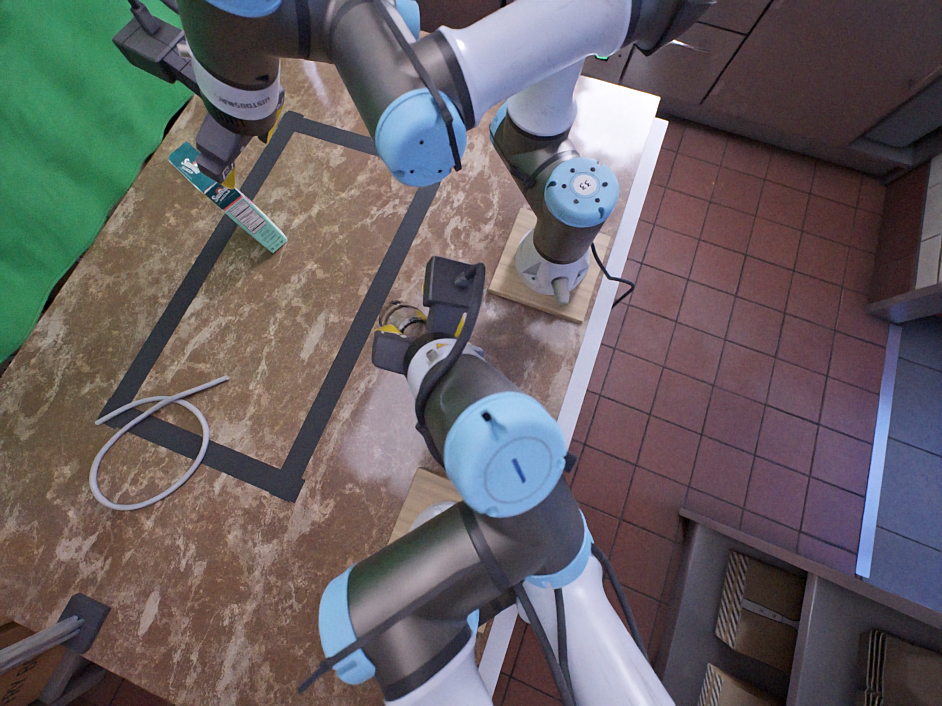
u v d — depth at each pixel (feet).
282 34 0.795
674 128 5.329
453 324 1.026
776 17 3.805
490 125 1.650
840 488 4.142
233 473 1.860
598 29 0.789
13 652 1.433
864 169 5.068
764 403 4.370
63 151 1.929
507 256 2.066
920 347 4.500
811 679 2.348
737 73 4.403
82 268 2.151
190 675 1.654
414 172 0.824
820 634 2.406
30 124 1.779
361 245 2.157
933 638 2.391
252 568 1.755
